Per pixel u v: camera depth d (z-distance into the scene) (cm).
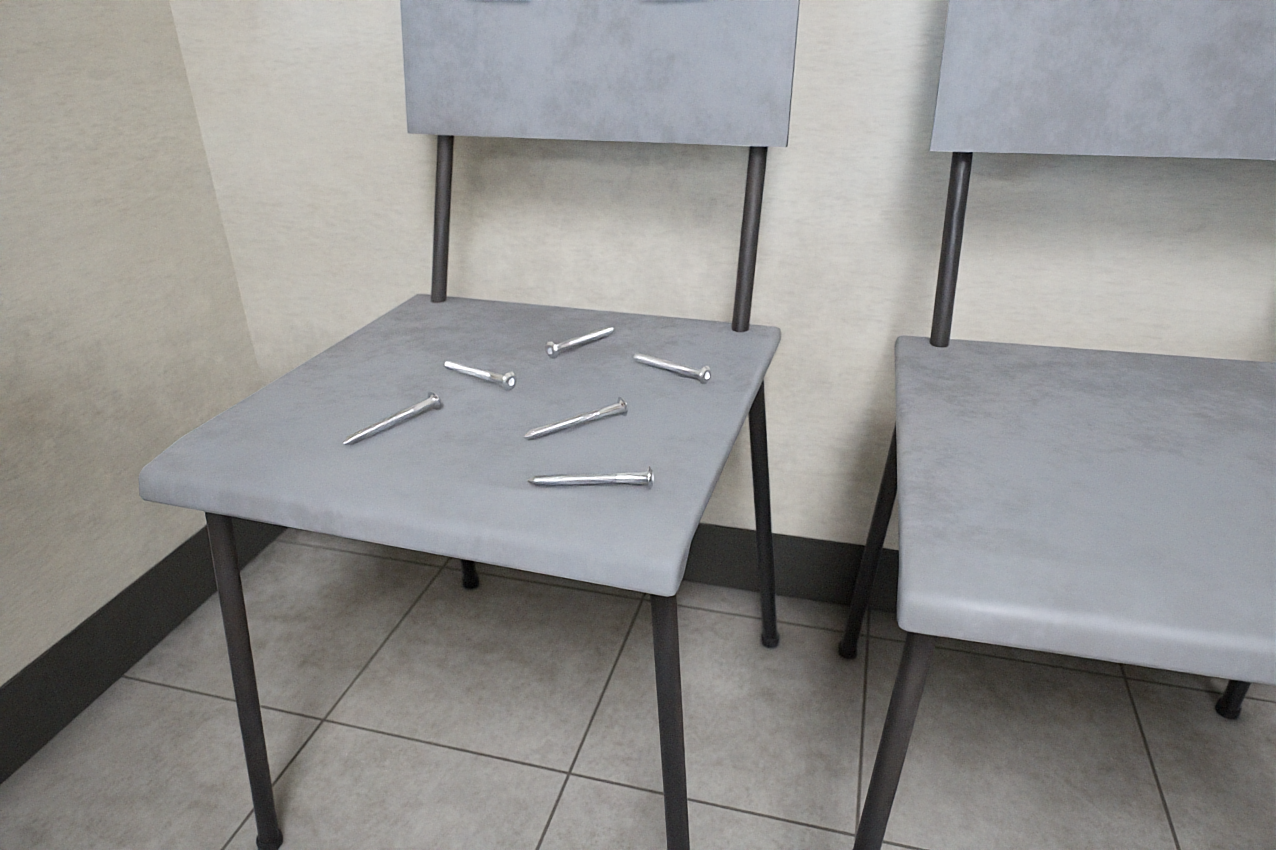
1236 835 85.2
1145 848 84.1
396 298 114.3
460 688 104.6
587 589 121.2
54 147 91.3
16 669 93.8
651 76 82.8
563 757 95.0
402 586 122.5
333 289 116.3
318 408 71.3
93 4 93.9
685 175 96.7
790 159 92.9
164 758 95.8
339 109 104.1
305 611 117.9
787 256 97.8
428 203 106.7
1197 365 76.3
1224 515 55.3
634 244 102.0
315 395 73.6
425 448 64.9
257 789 81.5
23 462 91.9
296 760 95.2
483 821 87.9
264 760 80.7
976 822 86.9
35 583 94.8
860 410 104.1
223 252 116.8
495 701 102.6
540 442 65.5
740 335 84.5
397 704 102.4
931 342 81.5
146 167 103.0
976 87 74.9
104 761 95.5
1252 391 71.5
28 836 87.2
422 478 61.1
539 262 106.4
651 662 108.1
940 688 103.4
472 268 109.2
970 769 92.8
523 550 55.5
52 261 92.6
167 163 106.0
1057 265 90.7
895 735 58.2
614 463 62.4
